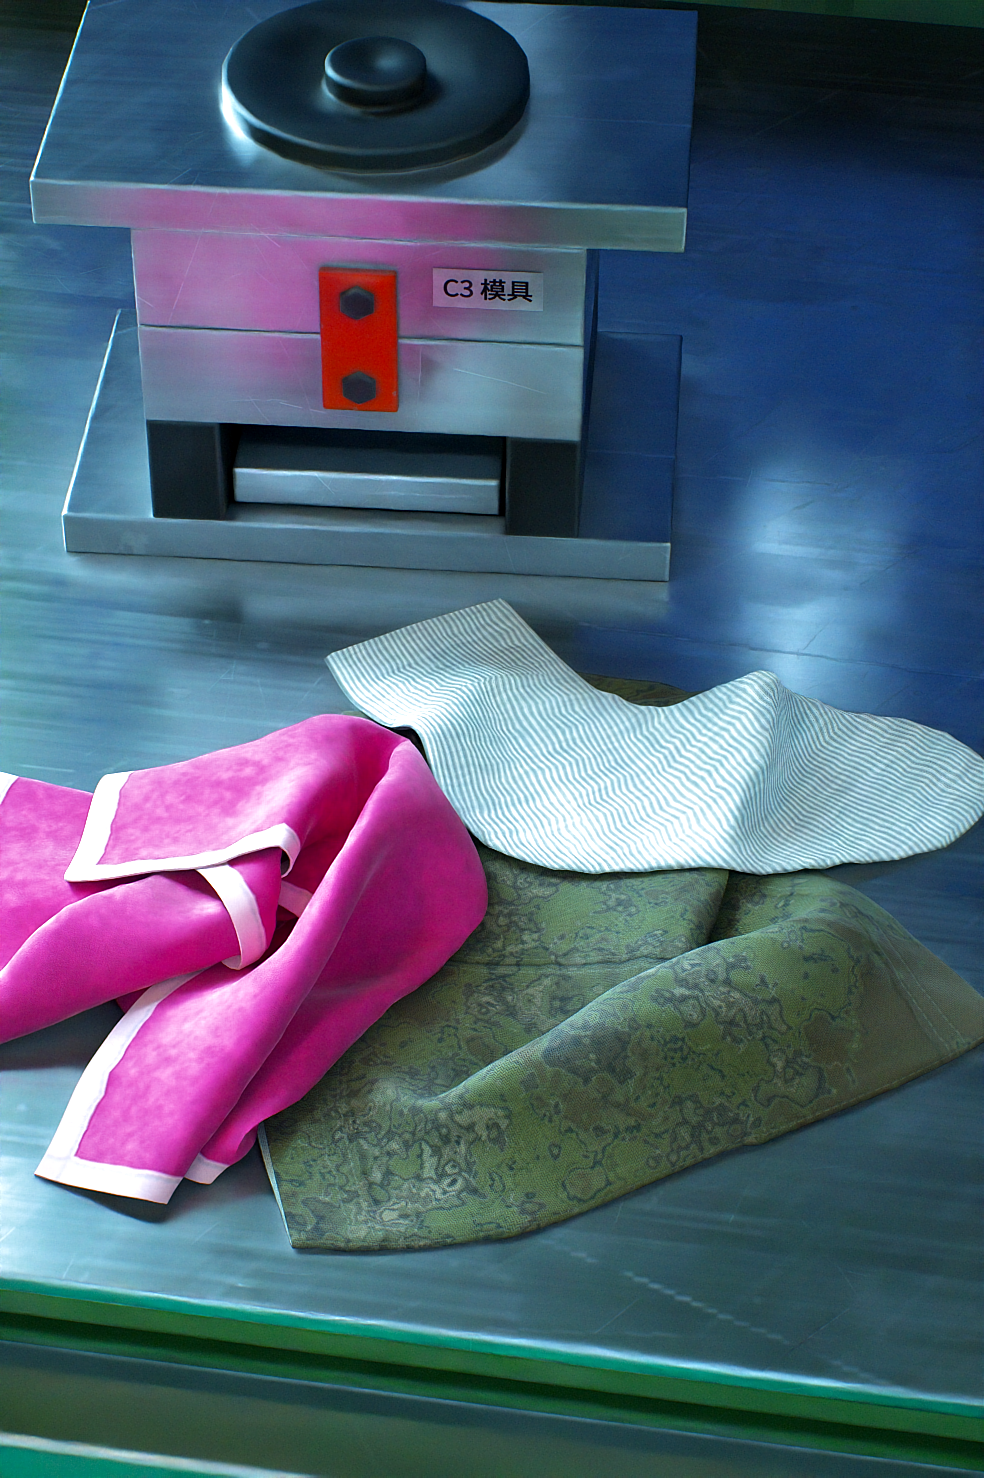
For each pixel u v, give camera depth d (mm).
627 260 1280
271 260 1065
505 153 1065
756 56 1391
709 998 957
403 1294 912
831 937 982
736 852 1020
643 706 1075
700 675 1102
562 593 1133
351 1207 930
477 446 1139
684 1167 943
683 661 1107
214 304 1078
